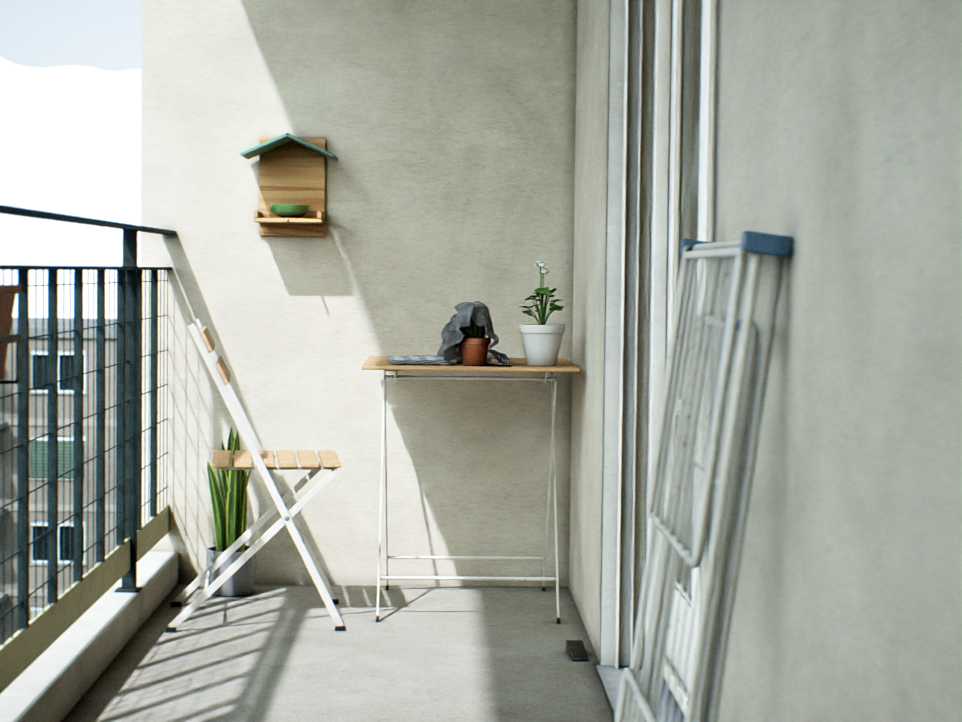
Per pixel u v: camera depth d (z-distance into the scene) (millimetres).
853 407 1806
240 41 5584
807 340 2035
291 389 5640
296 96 5597
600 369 4649
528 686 4315
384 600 5414
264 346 5632
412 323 5639
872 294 1732
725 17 2652
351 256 5625
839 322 1873
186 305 5620
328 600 4940
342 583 5674
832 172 1915
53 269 3886
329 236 5620
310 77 5595
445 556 5526
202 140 5596
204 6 5577
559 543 5683
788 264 2151
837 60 1896
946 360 1476
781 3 2214
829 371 1919
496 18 5599
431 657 4625
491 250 5634
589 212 5047
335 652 4671
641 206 4496
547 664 4559
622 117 4487
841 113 1875
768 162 2290
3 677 3510
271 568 5666
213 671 4435
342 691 4241
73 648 4199
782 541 2170
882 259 1694
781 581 2174
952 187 1464
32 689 3788
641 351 4513
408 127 5609
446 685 4315
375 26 5592
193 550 5658
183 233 5609
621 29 4476
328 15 5587
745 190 2461
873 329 1726
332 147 5607
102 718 3960
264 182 5592
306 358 5637
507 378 5116
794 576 2095
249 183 5606
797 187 2102
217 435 5642
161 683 4300
